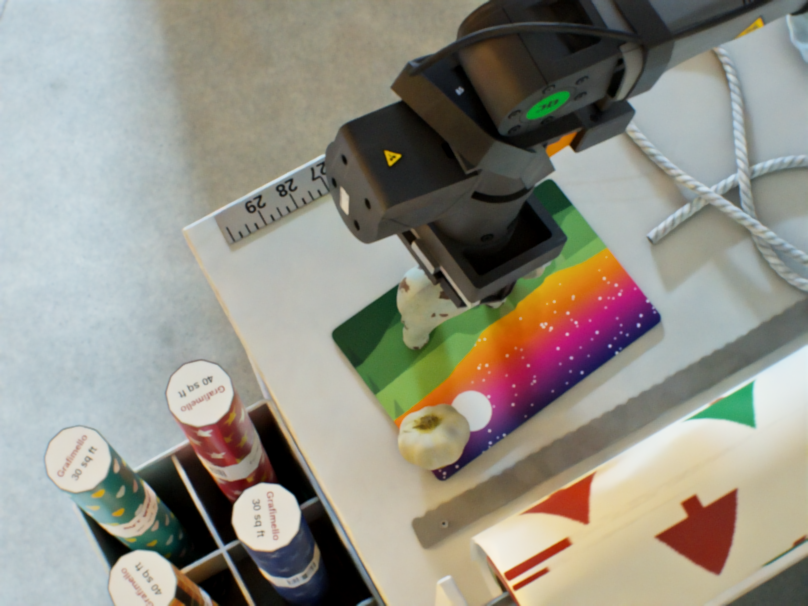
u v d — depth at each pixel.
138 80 2.211
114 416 2.094
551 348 1.205
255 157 2.182
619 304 1.213
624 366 1.204
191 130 2.192
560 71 0.890
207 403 1.194
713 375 1.200
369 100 2.201
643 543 0.999
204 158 2.182
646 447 1.049
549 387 1.198
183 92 2.206
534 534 1.014
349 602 1.910
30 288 2.137
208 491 1.729
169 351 2.115
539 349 1.205
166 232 2.156
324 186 1.239
